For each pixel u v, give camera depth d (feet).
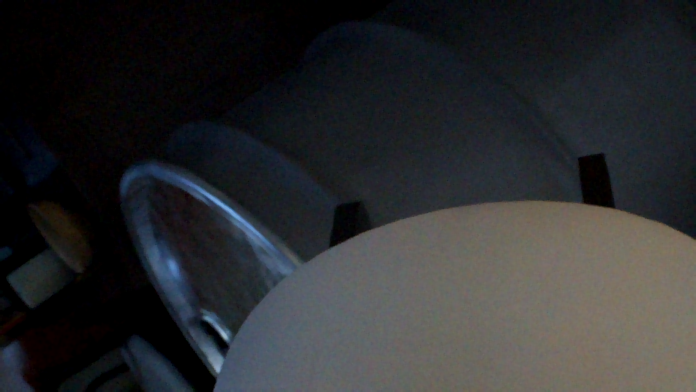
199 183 3.295
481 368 0.323
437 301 0.352
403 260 0.376
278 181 3.298
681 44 3.839
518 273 0.357
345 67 3.701
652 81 3.754
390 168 3.356
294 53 5.127
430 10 3.869
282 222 3.215
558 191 3.509
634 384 0.317
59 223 4.681
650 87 3.745
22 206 5.831
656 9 3.848
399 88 3.552
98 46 4.659
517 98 3.516
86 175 4.614
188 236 4.016
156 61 4.786
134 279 4.928
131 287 5.095
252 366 0.382
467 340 0.334
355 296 0.371
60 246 5.026
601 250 0.369
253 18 5.027
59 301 5.989
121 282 5.194
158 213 4.117
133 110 4.726
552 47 3.687
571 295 0.347
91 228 4.847
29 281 5.551
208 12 4.916
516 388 0.314
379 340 0.346
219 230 3.678
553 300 0.345
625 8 3.823
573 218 0.386
